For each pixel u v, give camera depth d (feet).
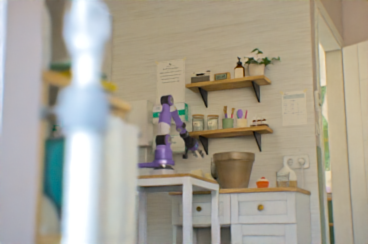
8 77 3.261
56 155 3.872
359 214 14.561
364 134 14.718
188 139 11.317
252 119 12.338
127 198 4.032
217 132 12.017
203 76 12.521
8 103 3.243
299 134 11.883
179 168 12.814
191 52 13.197
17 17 3.376
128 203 4.039
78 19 2.263
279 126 12.078
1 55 3.234
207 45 13.067
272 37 12.483
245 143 12.307
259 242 10.606
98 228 3.637
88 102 2.158
